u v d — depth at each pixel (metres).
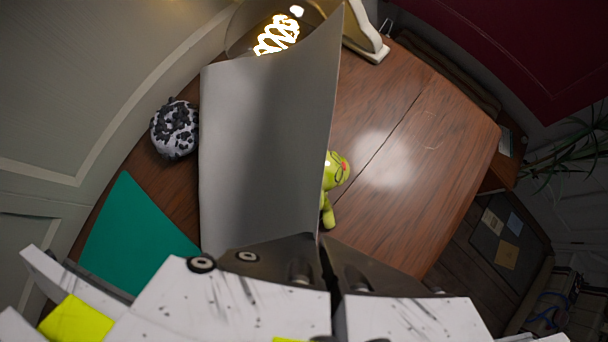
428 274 1.079
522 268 0.970
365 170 0.245
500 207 1.090
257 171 0.211
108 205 0.265
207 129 0.219
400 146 0.247
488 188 0.855
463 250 1.079
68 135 0.183
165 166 0.272
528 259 0.975
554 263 0.862
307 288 0.054
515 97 0.690
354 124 0.258
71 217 0.237
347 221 0.236
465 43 0.500
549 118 0.406
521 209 1.063
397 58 0.274
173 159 0.253
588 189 0.553
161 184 0.267
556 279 0.798
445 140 0.243
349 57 0.280
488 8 0.361
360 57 0.278
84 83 0.168
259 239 0.225
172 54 0.243
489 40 0.426
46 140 0.159
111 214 0.262
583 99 0.279
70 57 0.137
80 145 0.206
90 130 0.209
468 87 0.791
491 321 0.932
